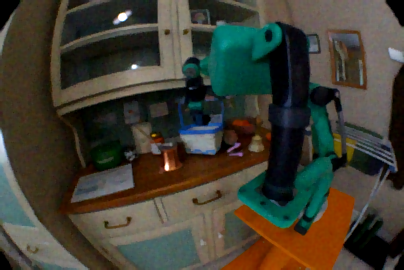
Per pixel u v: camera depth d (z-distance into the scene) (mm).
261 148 614
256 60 101
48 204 258
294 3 826
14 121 139
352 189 809
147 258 547
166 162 528
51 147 365
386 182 417
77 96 391
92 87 411
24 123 194
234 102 974
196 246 644
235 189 596
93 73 565
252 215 424
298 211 92
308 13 763
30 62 170
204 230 614
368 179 633
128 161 622
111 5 358
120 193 404
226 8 590
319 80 1016
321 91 225
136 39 513
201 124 437
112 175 495
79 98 398
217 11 630
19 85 141
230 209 637
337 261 469
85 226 359
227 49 95
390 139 368
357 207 717
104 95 457
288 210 96
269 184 111
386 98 376
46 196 262
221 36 93
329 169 166
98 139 683
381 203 430
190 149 623
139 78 481
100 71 580
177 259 638
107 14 418
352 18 360
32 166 222
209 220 601
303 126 80
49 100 357
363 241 387
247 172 595
